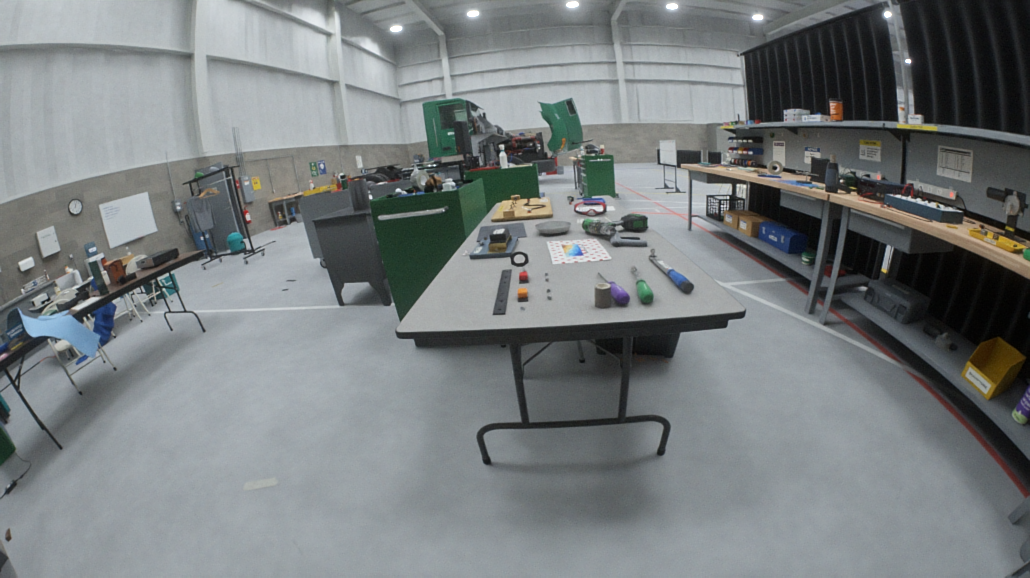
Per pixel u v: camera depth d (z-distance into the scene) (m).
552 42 16.250
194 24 4.469
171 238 5.255
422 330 0.742
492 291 0.914
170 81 4.535
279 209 8.936
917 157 1.192
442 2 12.905
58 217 2.562
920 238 0.969
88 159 3.068
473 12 13.058
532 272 1.022
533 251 1.221
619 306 0.764
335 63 11.025
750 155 3.280
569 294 0.852
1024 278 0.598
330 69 11.015
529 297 0.857
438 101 8.992
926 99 1.057
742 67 3.142
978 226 0.764
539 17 15.659
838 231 2.272
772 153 2.855
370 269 2.529
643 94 17.156
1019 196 0.485
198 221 4.523
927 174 1.146
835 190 1.486
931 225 0.813
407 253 1.760
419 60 16.971
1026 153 0.417
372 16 12.983
